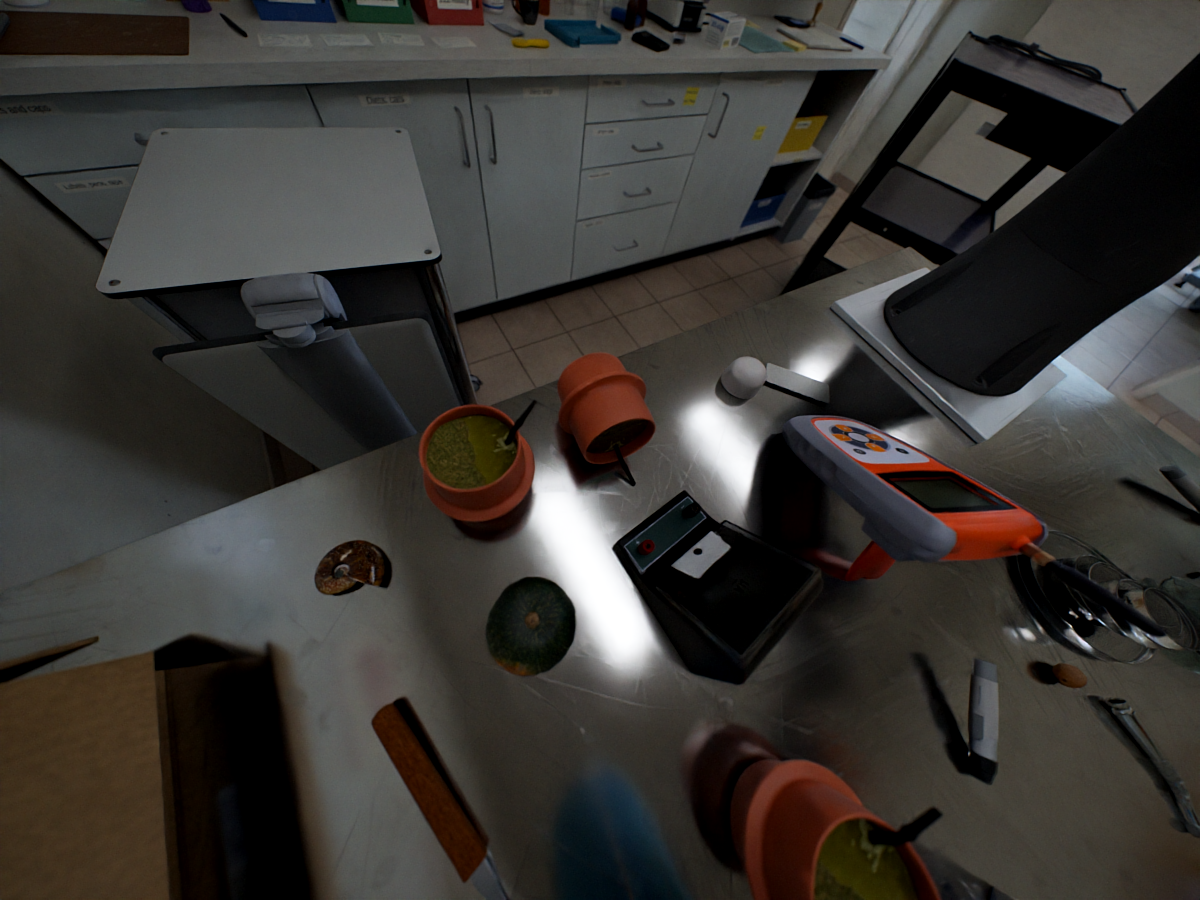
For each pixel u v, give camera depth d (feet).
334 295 1.640
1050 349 1.471
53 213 2.448
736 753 0.897
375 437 2.304
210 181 1.795
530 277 5.093
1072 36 5.909
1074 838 0.908
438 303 2.006
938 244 4.043
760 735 0.923
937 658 1.083
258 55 2.366
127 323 2.672
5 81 1.921
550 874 0.748
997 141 3.398
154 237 1.559
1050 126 3.086
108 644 0.822
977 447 1.546
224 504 2.819
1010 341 1.481
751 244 7.601
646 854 0.784
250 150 1.971
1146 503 1.530
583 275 5.614
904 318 1.741
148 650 0.828
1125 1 5.421
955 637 1.123
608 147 4.137
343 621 0.912
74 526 1.739
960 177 7.648
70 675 0.593
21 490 1.597
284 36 2.561
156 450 2.418
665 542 1.073
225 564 0.935
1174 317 8.880
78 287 2.384
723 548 0.964
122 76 2.101
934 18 6.991
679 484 1.247
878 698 1.005
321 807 0.747
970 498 0.938
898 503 0.890
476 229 4.108
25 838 0.481
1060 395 1.815
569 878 0.749
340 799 0.757
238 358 1.540
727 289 6.698
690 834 0.810
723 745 0.901
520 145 3.634
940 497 0.931
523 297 5.578
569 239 4.910
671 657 0.981
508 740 0.845
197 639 0.851
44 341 1.999
